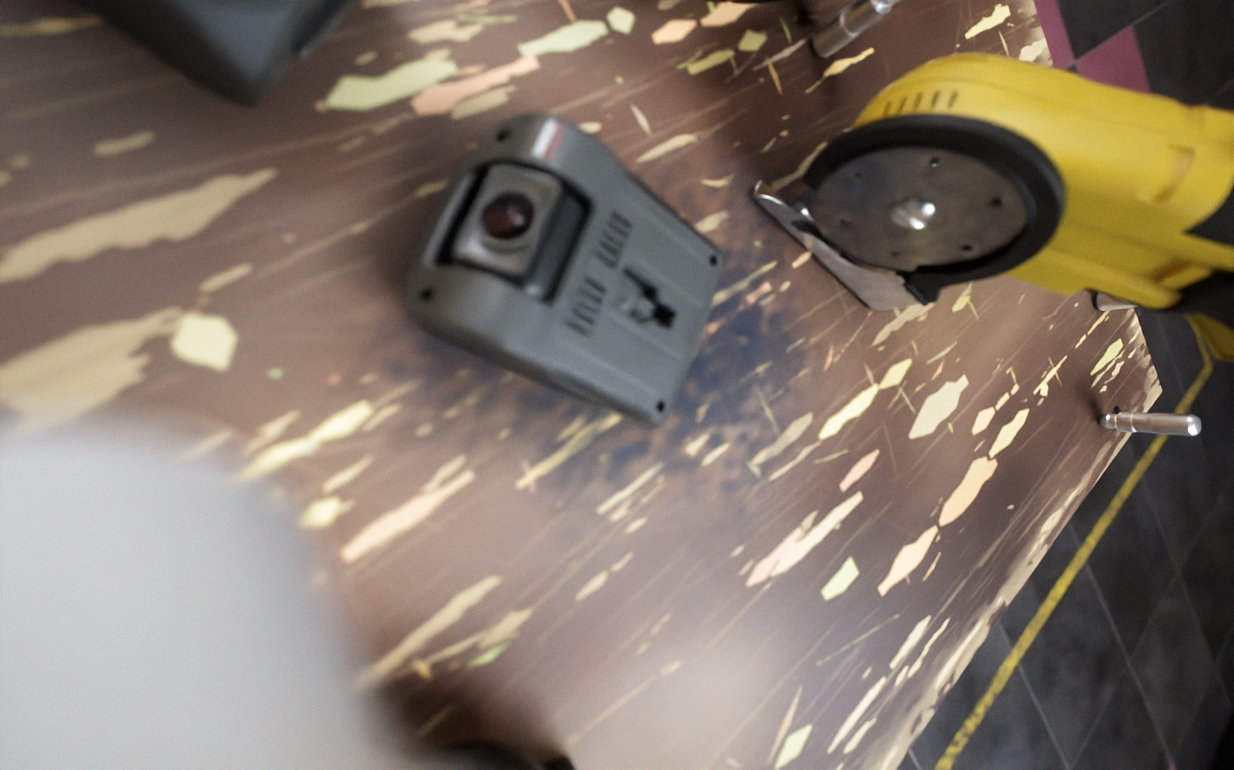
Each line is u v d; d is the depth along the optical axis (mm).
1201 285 149
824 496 209
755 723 189
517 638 153
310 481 132
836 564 210
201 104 125
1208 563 2176
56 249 113
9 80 112
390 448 140
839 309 216
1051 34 1816
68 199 115
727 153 194
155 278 120
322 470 133
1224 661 2192
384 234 142
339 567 134
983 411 256
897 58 238
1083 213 146
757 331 196
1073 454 289
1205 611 2144
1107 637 1821
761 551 194
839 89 221
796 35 211
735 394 191
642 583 172
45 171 113
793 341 205
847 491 214
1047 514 276
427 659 142
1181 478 2109
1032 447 273
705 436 185
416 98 147
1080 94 143
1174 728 1988
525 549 155
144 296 119
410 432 143
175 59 117
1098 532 1829
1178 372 2137
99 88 118
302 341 132
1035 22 288
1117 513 1888
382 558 139
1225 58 2437
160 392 120
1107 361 308
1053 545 1707
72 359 114
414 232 145
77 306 114
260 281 129
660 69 183
